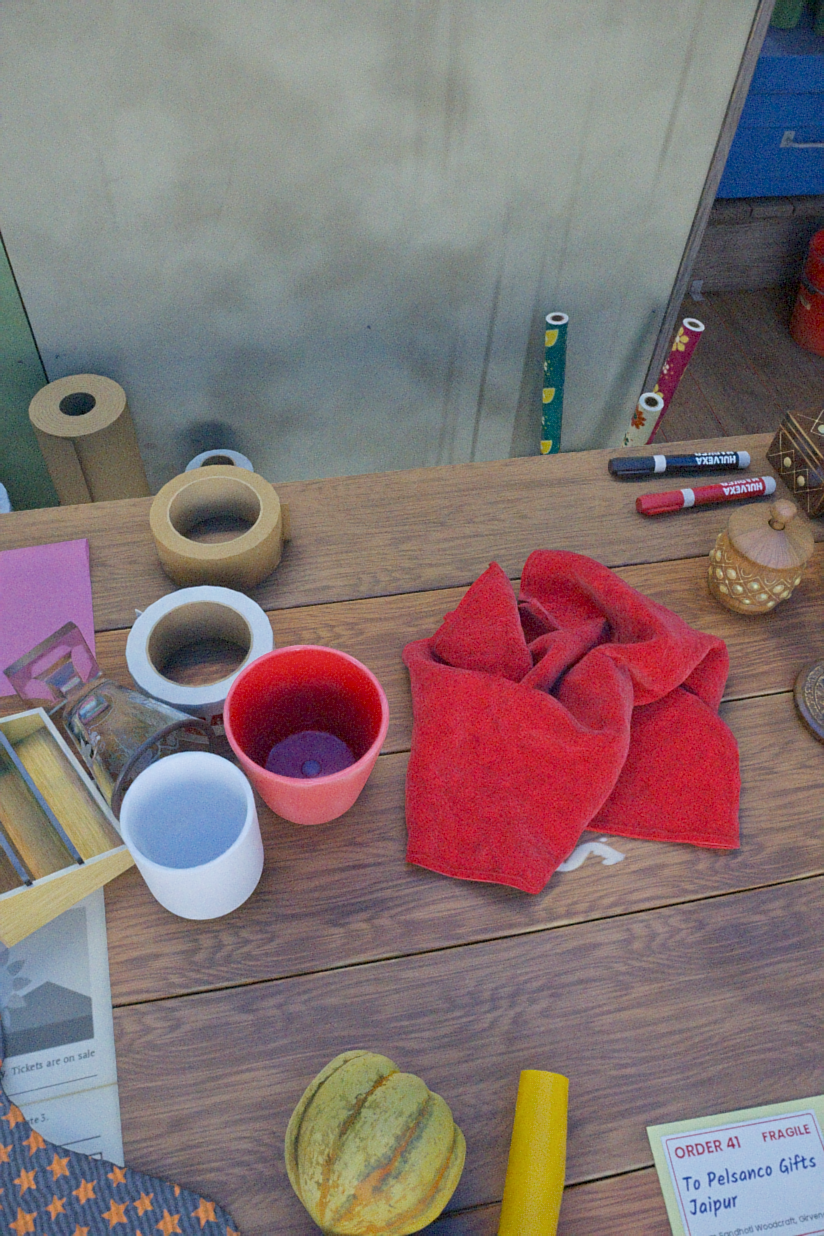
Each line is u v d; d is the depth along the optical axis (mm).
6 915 554
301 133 1102
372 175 1163
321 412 1463
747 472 888
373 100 1087
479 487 858
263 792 602
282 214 1182
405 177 1174
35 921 583
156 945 589
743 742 702
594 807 641
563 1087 512
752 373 2276
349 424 1494
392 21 1019
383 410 1485
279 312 1300
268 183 1145
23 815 632
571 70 1102
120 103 1033
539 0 1030
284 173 1139
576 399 1547
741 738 704
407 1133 453
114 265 1192
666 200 1272
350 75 1059
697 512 851
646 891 627
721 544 761
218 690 654
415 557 801
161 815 594
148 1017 562
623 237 1308
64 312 1232
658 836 647
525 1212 471
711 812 650
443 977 586
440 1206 457
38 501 1494
